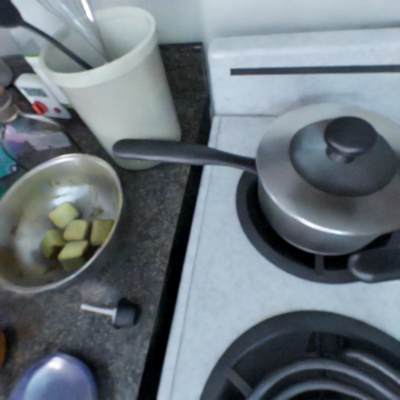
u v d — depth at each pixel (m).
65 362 0.251
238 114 0.412
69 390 0.246
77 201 0.357
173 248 0.321
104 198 0.349
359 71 0.310
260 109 0.394
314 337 0.252
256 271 0.281
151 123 0.315
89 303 0.293
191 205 0.419
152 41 0.256
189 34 0.381
